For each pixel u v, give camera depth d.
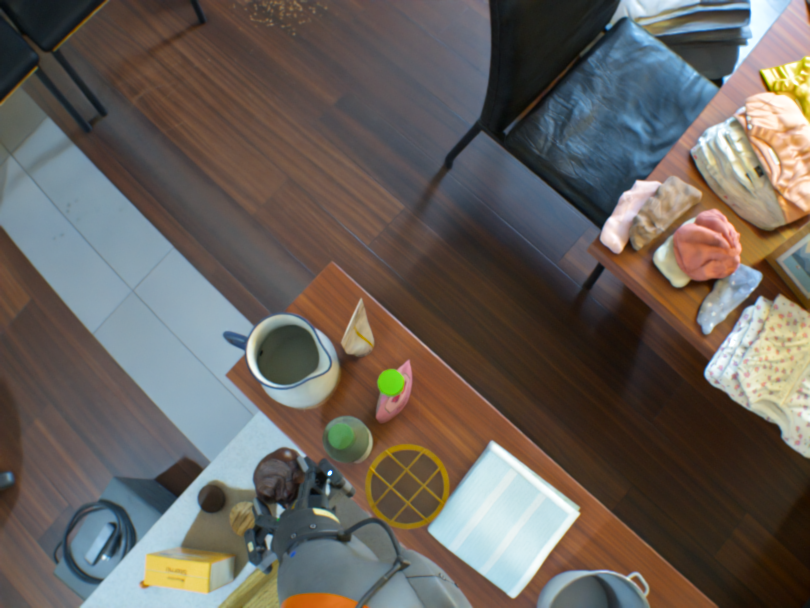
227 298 2.119
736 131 1.360
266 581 1.067
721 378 1.273
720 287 1.330
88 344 2.088
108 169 2.216
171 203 2.187
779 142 1.332
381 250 2.151
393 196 2.188
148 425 2.035
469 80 2.277
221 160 2.218
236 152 2.224
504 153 2.220
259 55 2.303
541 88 1.723
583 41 1.712
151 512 1.691
